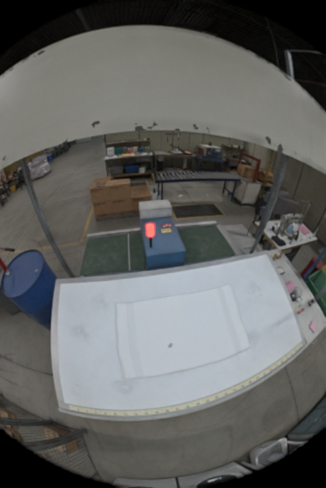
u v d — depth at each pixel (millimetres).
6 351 903
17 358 915
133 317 735
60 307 719
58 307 717
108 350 614
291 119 51
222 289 852
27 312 964
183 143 5045
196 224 1798
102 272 1264
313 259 1763
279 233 1692
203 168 5839
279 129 54
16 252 2322
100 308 752
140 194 3110
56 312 695
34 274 1012
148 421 743
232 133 54
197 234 1676
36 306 986
